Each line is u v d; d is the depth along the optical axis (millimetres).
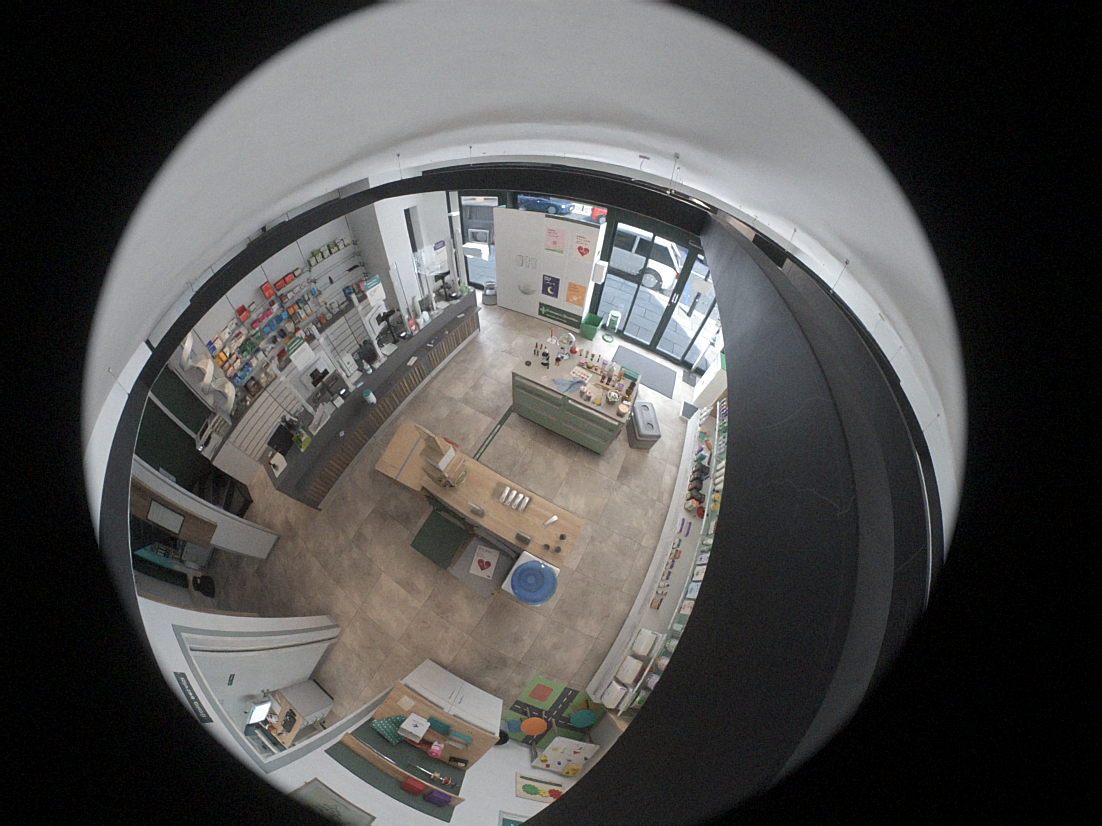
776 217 462
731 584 59
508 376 3862
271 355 2754
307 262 2596
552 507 1895
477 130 354
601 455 3064
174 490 709
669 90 52
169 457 1135
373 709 913
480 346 4227
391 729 746
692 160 303
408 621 2018
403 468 2378
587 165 2305
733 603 52
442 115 181
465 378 3826
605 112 157
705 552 1779
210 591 1239
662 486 2948
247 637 603
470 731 883
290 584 1954
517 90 110
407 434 2589
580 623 2098
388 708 905
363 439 2909
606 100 113
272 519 2384
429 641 1918
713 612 58
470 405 3555
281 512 2471
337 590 2073
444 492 1931
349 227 2889
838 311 164
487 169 515
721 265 211
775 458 67
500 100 142
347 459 2750
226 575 1632
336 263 3101
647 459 3157
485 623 2089
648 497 2873
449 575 2356
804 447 52
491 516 1845
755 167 128
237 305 1811
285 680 808
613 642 1950
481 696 1453
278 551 2157
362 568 2280
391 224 2869
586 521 2728
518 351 4172
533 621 2118
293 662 985
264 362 2606
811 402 53
